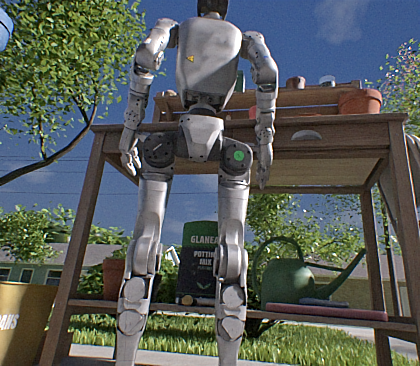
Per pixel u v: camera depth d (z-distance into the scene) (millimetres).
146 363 1473
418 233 1019
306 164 1347
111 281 1213
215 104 1120
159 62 992
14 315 1045
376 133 1164
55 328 1108
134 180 1654
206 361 1625
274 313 1011
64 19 6237
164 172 974
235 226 942
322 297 1316
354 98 1275
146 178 958
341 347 2457
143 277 836
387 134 1156
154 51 968
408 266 992
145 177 962
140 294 809
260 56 1017
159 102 1885
